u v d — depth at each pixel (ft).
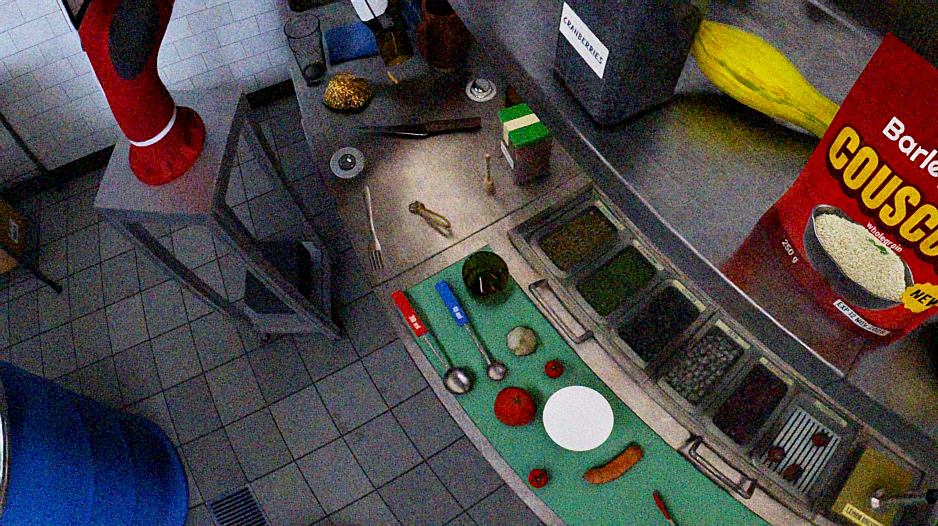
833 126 0.793
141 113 1.312
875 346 0.769
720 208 0.992
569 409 1.356
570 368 1.881
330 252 3.651
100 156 2.547
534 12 1.362
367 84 2.806
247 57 4.387
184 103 1.928
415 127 2.718
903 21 1.535
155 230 2.670
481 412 1.527
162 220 1.387
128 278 2.028
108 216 1.126
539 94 1.124
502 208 2.539
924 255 0.669
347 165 2.243
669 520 1.291
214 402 1.824
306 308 2.595
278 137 4.653
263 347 2.620
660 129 1.140
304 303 2.619
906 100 0.675
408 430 2.759
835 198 0.788
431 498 2.273
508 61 1.199
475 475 2.651
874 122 0.719
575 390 1.433
